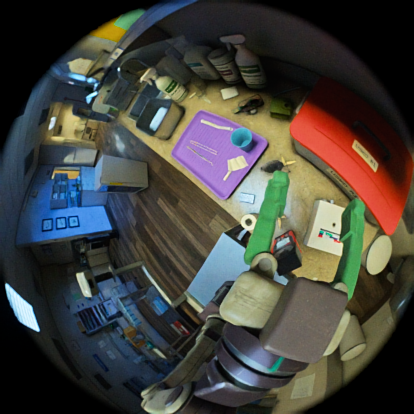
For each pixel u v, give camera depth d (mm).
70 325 1341
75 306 1825
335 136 177
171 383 111
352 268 55
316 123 196
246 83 335
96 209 3043
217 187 470
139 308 3080
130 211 2502
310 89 240
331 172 240
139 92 716
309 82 212
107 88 711
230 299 64
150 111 583
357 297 654
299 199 341
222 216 1472
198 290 791
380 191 124
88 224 2518
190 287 824
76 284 2348
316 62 111
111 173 1492
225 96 409
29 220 1028
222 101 424
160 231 2022
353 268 54
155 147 635
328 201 293
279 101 291
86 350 1102
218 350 51
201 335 328
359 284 671
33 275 959
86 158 3811
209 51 254
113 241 3295
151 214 2108
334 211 248
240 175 423
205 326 410
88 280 281
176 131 553
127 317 1400
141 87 759
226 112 423
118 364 1397
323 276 303
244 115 391
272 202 108
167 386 103
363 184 155
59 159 2661
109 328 2252
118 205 2842
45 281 1529
